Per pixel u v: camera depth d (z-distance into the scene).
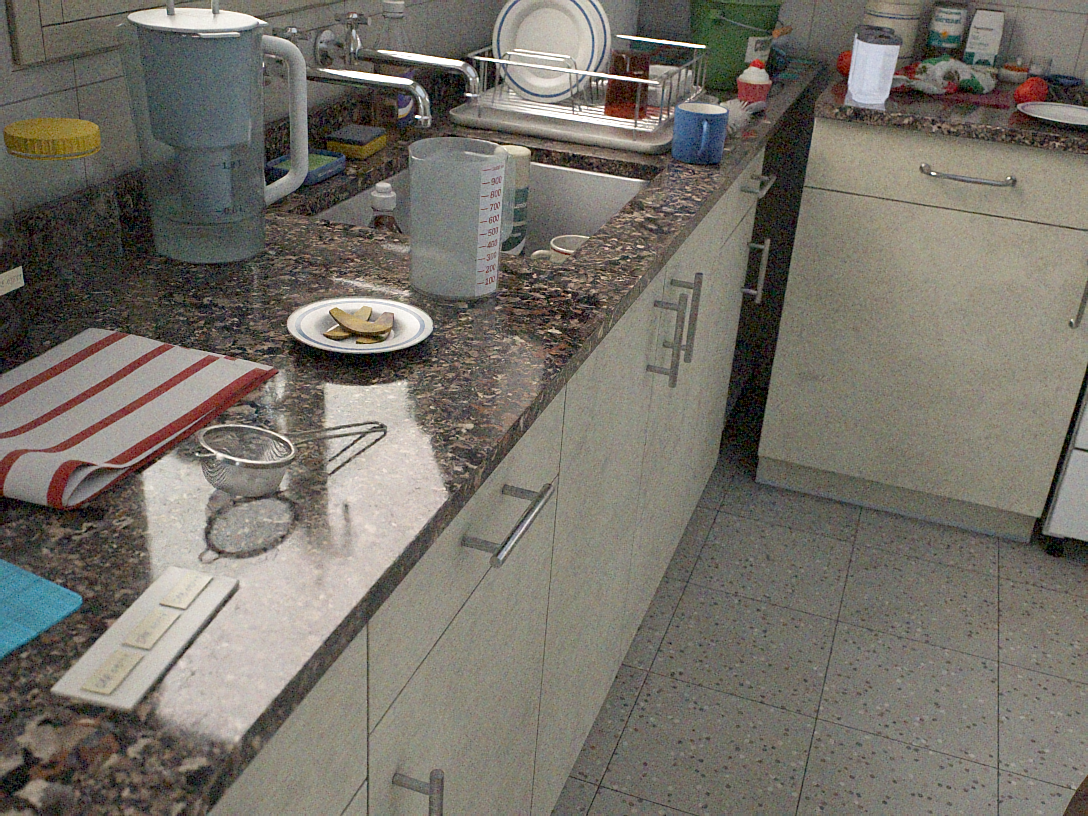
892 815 1.805
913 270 2.334
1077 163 2.154
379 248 1.363
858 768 1.892
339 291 1.233
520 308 1.226
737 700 2.021
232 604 0.739
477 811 1.241
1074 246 2.214
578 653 1.573
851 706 2.028
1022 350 2.327
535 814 1.527
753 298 3.073
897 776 1.882
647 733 1.930
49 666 0.675
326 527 0.826
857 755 1.919
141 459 0.882
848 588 2.351
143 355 1.039
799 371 2.503
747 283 3.061
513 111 1.918
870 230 2.330
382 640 0.871
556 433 1.224
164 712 0.648
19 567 0.758
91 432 0.909
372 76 1.520
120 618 0.712
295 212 1.487
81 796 0.589
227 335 1.111
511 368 1.089
